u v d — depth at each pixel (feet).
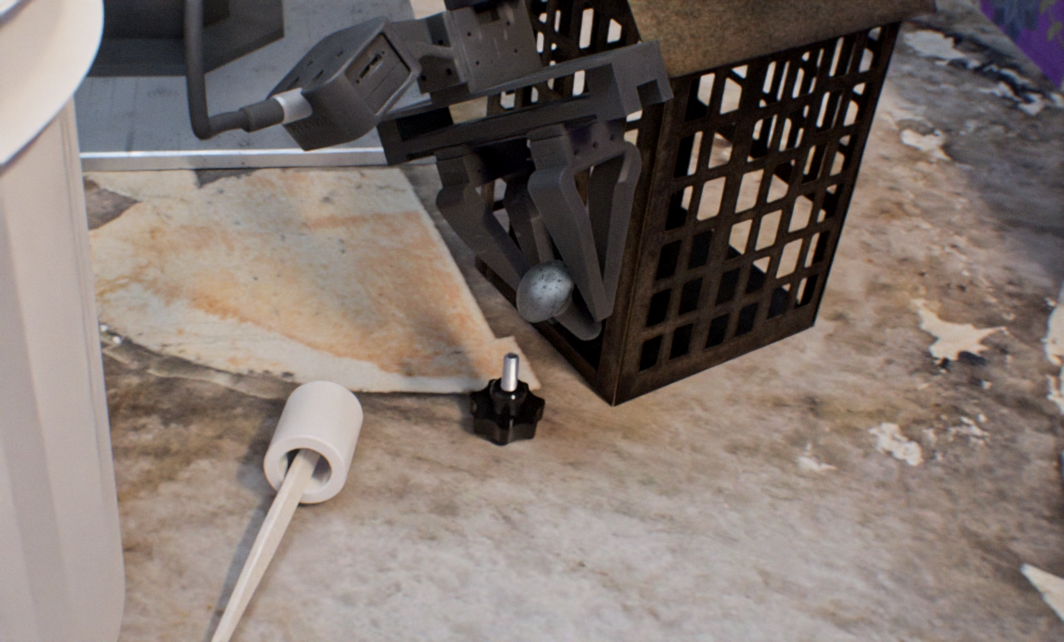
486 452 2.075
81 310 1.389
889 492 2.079
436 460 2.051
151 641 1.734
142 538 1.874
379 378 2.196
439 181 2.707
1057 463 2.167
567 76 2.006
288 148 2.678
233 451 2.030
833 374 2.306
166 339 2.231
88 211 2.515
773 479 2.080
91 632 1.596
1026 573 1.964
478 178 1.864
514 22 1.768
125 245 2.437
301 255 2.458
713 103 1.874
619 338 2.099
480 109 2.967
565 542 1.936
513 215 1.949
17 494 1.310
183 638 1.742
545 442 2.105
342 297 2.366
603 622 1.823
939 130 3.070
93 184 2.591
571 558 1.912
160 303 2.308
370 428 2.097
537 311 1.821
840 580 1.921
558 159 1.718
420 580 1.855
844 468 2.115
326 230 2.531
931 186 2.859
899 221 2.733
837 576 1.927
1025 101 3.230
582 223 1.740
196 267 2.401
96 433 1.508
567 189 1.710
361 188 2.661
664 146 1.868
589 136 1.740
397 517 1.948
